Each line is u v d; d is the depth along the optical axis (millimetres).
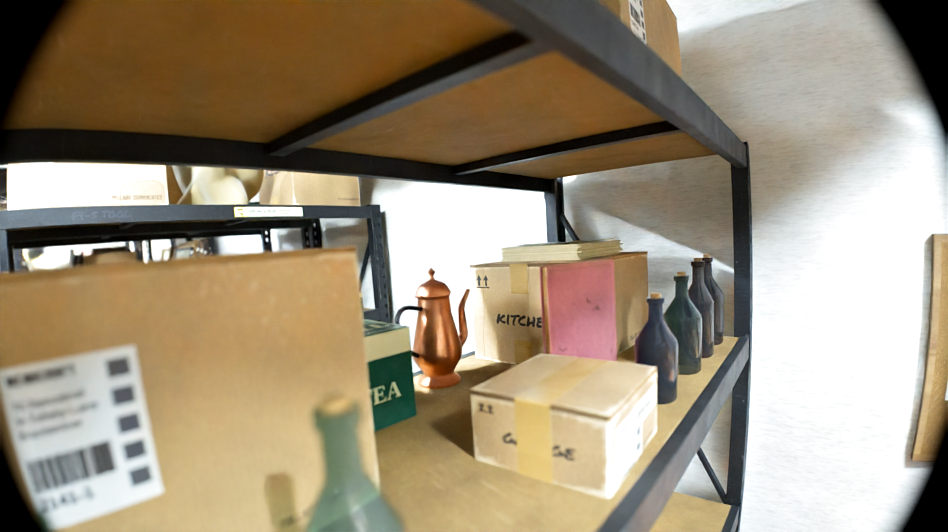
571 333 750
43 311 263
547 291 722
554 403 499
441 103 576
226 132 616
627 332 1081
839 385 1033
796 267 1078
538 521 436
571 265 742
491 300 1036
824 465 1066
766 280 1130
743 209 1060
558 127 744
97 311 292
